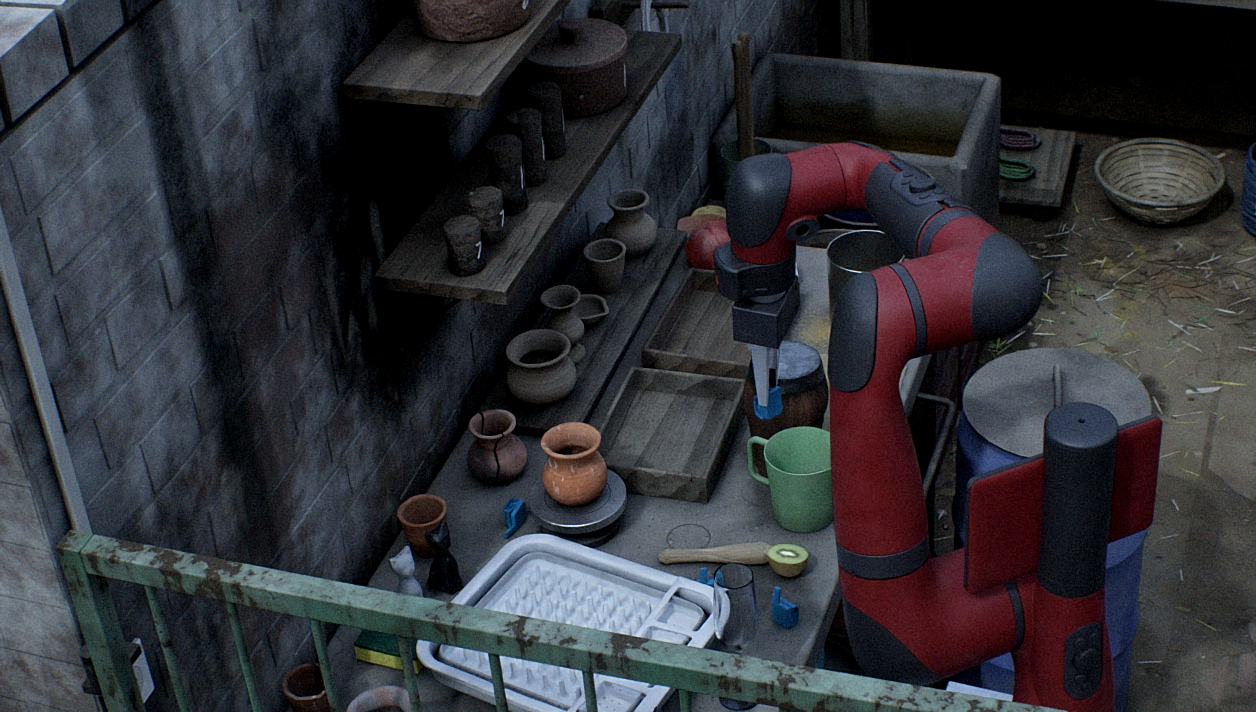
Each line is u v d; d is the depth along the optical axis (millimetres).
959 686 2732
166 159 2374
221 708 2679
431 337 3186
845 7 5052
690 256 3614
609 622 2811
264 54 2566
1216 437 4502
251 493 2688
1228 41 5444
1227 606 4052
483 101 2730
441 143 3125
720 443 3150
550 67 3246
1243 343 4785
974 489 2203
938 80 4648
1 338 2113
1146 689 3886
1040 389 3515
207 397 2547
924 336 2161
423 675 2850
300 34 2657
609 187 3912
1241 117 5555
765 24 4827
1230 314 4887
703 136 4456
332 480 2921
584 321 3459
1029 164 5348
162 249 2402
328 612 2086
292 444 2791
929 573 2304
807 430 3049
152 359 2407
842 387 2190
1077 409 2203
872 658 2329
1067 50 5628
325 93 2748
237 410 2619
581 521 3008
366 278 2936
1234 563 4155
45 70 2122
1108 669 2397
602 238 3722
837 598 2963
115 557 2158
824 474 2963
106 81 2235
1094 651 2320
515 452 3166
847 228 4097
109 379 2321
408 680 2120
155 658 2504
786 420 3076
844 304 2172
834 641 3726
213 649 2635
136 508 2413
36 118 2121
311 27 2684
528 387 3277
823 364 3376
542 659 2016
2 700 2458
